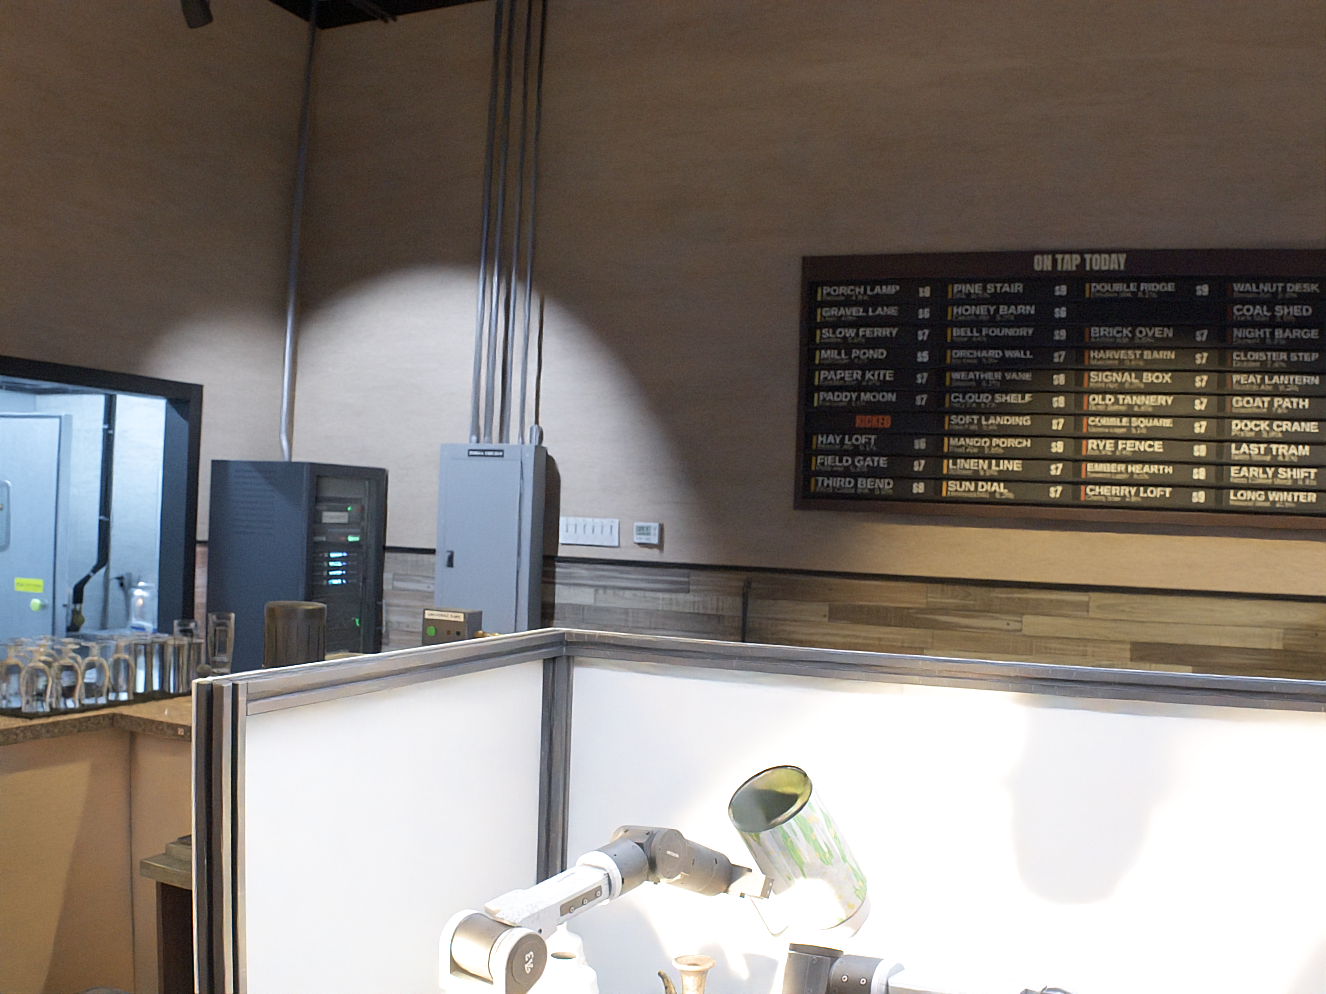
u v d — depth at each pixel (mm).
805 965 1185
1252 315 4618
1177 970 1702
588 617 5736
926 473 5109
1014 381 4984
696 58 5589
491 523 5724
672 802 2009
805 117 5382
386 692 1634
